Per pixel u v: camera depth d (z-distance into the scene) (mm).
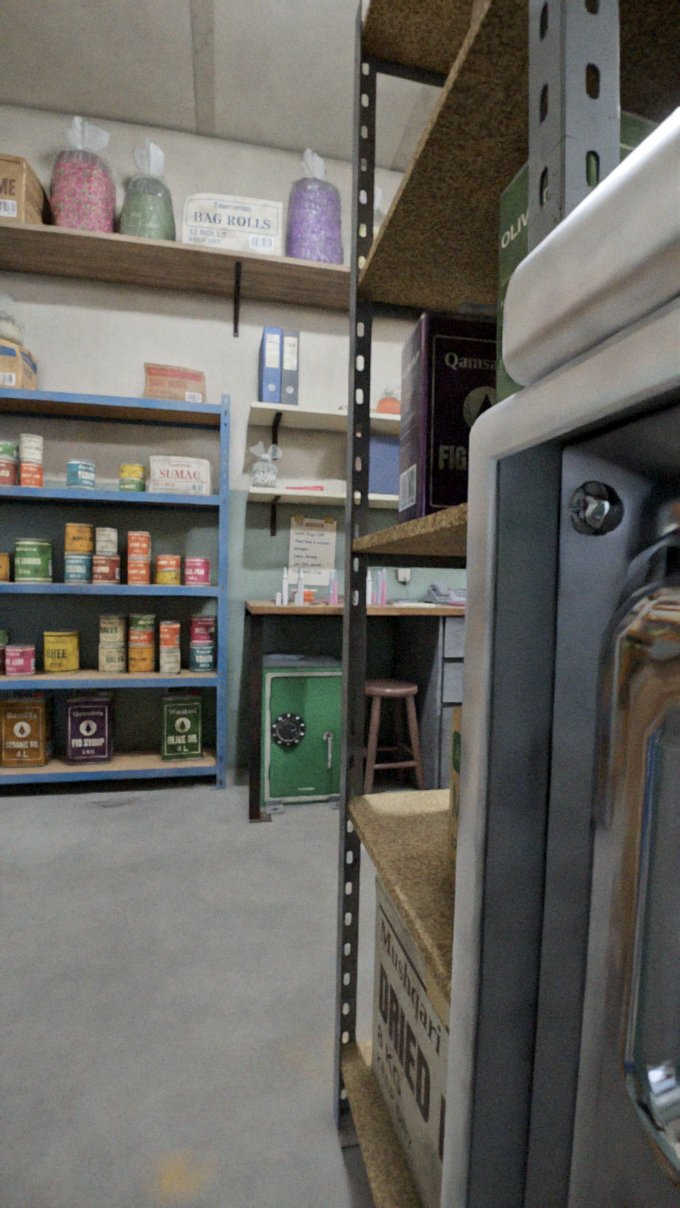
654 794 83
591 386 86
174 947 1159
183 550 2248
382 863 583
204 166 2199
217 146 2207
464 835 126
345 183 2331
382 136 2184
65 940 1167
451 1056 130
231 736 2322
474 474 124
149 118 2104
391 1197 574
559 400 94
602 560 114
